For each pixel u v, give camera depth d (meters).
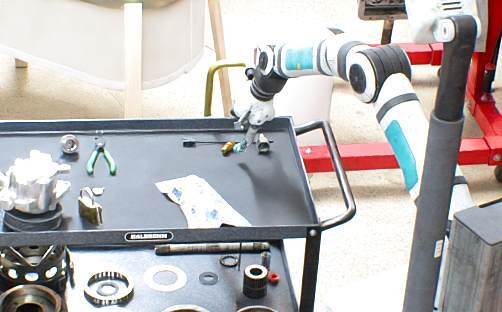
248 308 3.172
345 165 4.462
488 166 4.733
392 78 2.545
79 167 3.080
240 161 3.137
